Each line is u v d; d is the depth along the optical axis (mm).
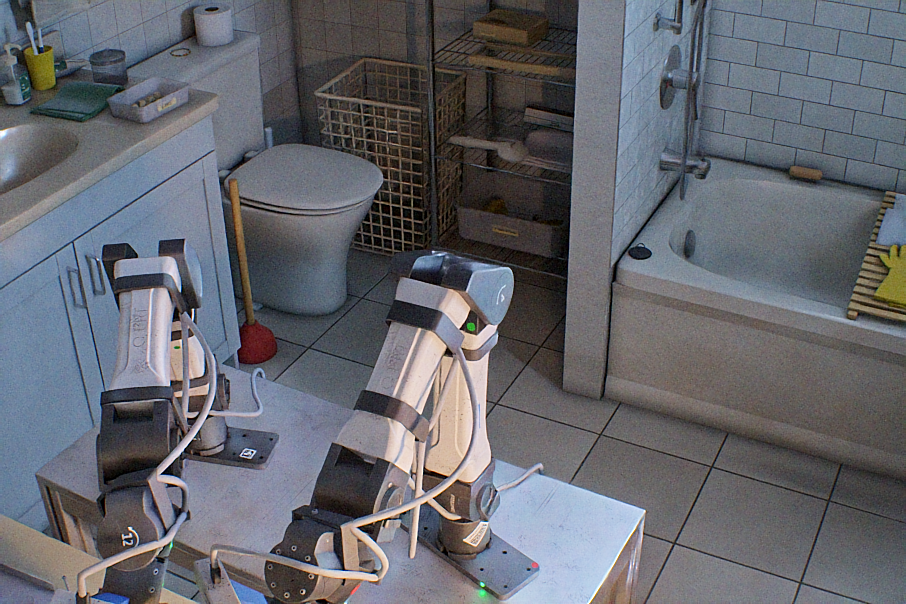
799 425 2894
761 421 2939
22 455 2515
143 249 2736
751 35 3214
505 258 3793
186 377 1184
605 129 2714
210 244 2978
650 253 2954
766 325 2791
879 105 3132
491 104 3715
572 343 3077
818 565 2579
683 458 2919
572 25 3473
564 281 3661
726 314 2829
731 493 2798
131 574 1067
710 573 2572
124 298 1173
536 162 3335
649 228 3080
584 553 1404
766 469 2870
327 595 1047
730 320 2838
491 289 1171
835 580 2537
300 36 3978
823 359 2768
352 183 3291
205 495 1507
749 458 2908
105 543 1004
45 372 2524
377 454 1085
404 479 1116
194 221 2892
